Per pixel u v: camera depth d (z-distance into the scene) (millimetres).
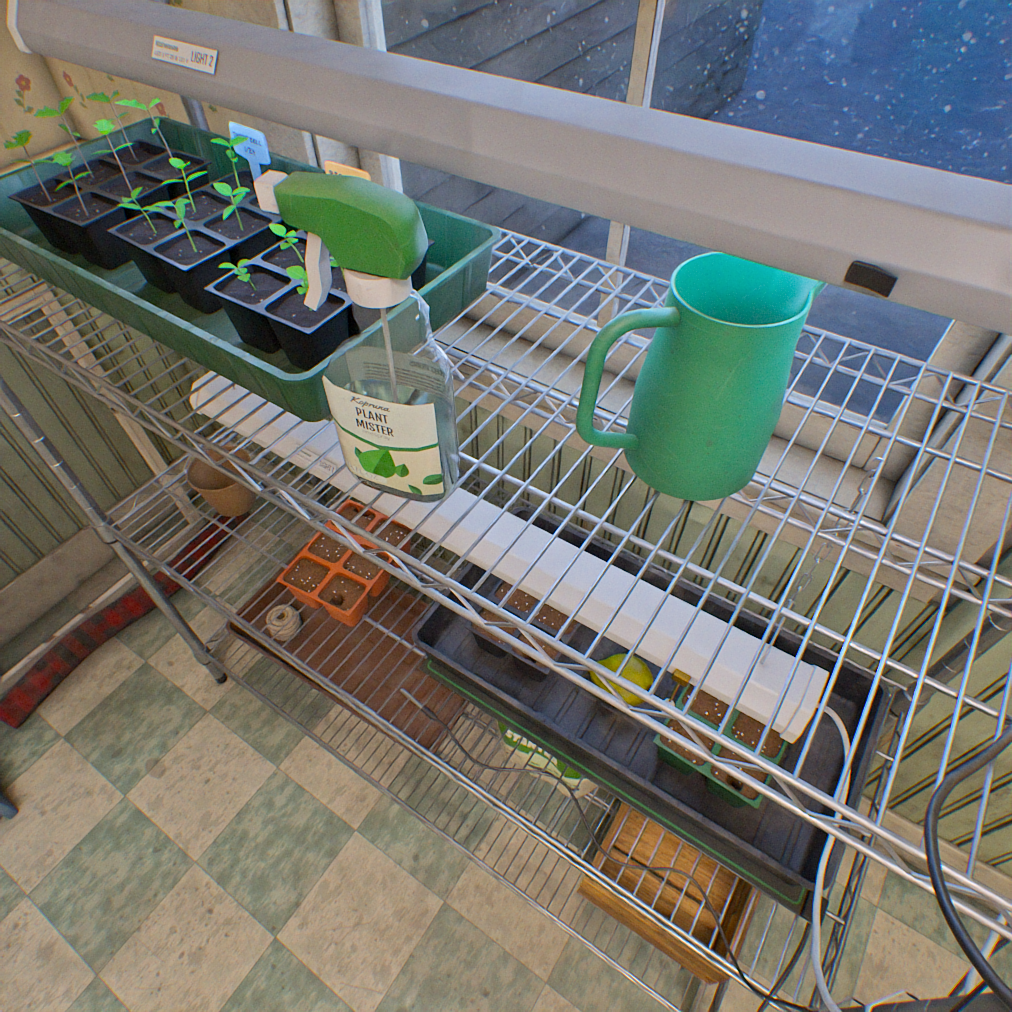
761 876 739
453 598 928
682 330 410
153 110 1123
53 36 586
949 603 857
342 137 472
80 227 671
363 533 484
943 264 314
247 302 581
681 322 408
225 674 1566
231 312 593
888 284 325
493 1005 1167
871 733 777
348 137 468
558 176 394
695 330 402
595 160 382
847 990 1171
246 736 1486
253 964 1212
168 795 1407
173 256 631
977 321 320
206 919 1259
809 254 342
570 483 1129
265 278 603
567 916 1252
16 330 656
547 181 400
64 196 715
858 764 759
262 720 1509
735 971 688
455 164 430
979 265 308
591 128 382
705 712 803
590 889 1057
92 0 580
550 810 1373
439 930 1241
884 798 360
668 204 367
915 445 535
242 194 652
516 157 404
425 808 1381
